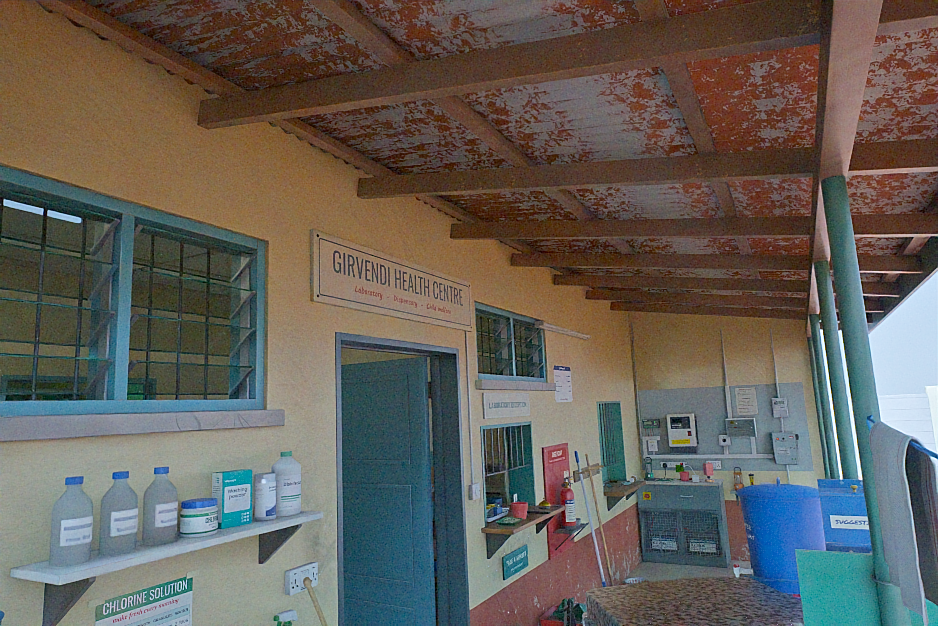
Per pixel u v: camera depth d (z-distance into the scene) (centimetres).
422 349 324.0
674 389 703.0
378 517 365.2
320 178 267.2
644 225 309.8
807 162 198.5
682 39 134.1
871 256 335.9
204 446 200.6
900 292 398.6
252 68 194.9
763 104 184.2
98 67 183.2
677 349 708.3
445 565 341.7
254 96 199.6
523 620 394.6
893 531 107.5
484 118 214.8
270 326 231.9
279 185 244.6
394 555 356.1
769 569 291.6
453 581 339.5
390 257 304.0
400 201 321.9
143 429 177.6
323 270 258.7
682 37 134.2
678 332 710.0
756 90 177.3
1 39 160.5
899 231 257.7
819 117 145.7
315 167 265.1
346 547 375.5
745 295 525.6
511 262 441.1
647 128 209.2
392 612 352.5
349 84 180.1
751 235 285.3
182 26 174.5
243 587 207.9
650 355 722.2
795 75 166.2
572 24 151.2
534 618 409.6
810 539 286.2
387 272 300.1
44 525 156.5
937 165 181.7
